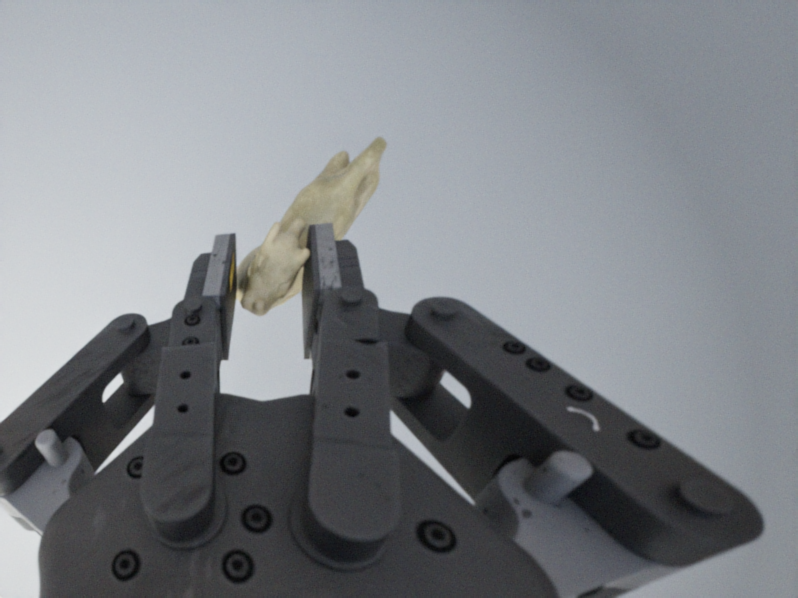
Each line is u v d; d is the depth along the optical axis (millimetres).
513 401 64
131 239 306
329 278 96
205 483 58
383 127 230
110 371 93
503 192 233
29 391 430
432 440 86
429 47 207
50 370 404
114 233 307
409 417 91
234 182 266
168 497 58
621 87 198
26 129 280
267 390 352
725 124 196
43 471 86
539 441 62
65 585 62
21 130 282
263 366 339
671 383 267
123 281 328
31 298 361
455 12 198
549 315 263
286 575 56
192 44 231
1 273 354
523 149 220
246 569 57
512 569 50
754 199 208
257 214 273
